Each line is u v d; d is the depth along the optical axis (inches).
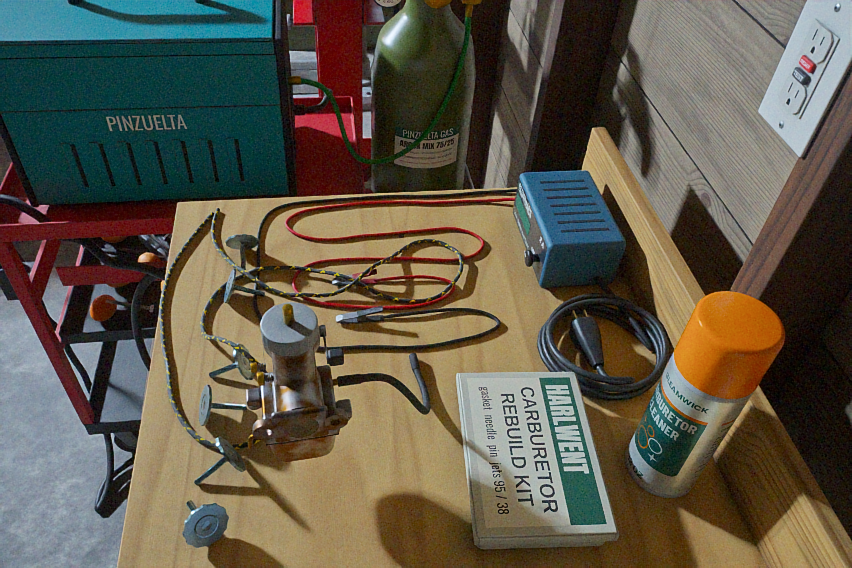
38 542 56.19
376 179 50.50
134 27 38.34
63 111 39.66
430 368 28.04
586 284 31.53
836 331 25.46
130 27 38.32
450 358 28.46
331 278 31.39
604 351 29.18
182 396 26.44
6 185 45.13
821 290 24.35
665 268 28.42
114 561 55.44
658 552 23.07
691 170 34.65
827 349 26.11
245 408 26.01
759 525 23.14
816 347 26.56
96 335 50.81
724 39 31.22
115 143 41.53
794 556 21.45
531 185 32.58
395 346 28.56
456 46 43.20
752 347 19.14
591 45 43.00
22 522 57.30
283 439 21.00
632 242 31.29
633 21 39.84
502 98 68.43
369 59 106.69
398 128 45.93
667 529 23.66
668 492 24.28
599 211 31.43
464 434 24.56
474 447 24.12
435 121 44.43
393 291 31.02
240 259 31.47
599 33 42.51
